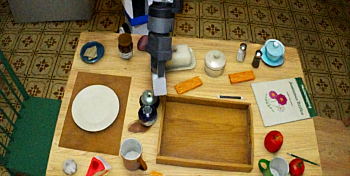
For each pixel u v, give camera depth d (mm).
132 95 1288
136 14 1547
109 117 1208
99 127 1174
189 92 1314
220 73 1354
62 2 2426
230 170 1121
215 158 1145
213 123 1228
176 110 1251
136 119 1227
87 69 1349
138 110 1251
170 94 1248
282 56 1436
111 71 1350
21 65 2283
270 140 1138
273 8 2825
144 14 1575
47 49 2388
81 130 1180
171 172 1115
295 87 1356
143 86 1317
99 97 1262
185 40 1476
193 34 2558
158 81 1056
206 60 1323
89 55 1367
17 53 2350
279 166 1101
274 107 1290
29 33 2479
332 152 1513
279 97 1320
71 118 1206
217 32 2589
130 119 1226
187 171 1120
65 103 1245
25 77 2222
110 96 1260
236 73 1366
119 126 1204
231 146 1176
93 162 1009
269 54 1381
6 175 1778
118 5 2710
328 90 2326
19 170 1358
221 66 1312
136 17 1487
